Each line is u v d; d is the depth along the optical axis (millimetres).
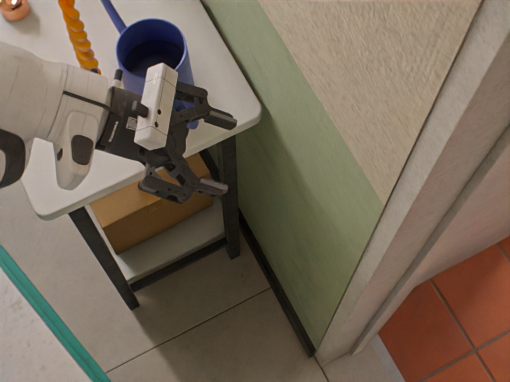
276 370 1806
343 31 755
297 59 931
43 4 1231
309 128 1013
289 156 1181
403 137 733
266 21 980
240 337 1834
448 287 1887
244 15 1064
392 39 660
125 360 1810
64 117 796
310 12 817
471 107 600
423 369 1811
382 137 784
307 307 1613
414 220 869
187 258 1767
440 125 651
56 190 1110
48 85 789
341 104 855
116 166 1126
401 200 818
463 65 571
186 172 870
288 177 1249
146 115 793
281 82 1040
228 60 1196
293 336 1836
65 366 1091
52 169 1123
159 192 859
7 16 1208
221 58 1197
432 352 1826
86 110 802
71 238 1922
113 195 1591
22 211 1947
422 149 708
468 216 1023
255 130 1323
